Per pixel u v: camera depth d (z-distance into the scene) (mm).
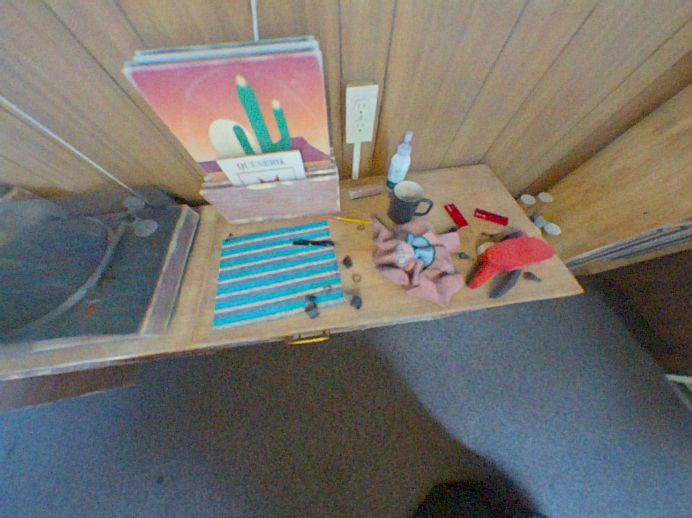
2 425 1009
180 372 1101
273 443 944
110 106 369
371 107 402
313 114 345
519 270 415
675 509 807
